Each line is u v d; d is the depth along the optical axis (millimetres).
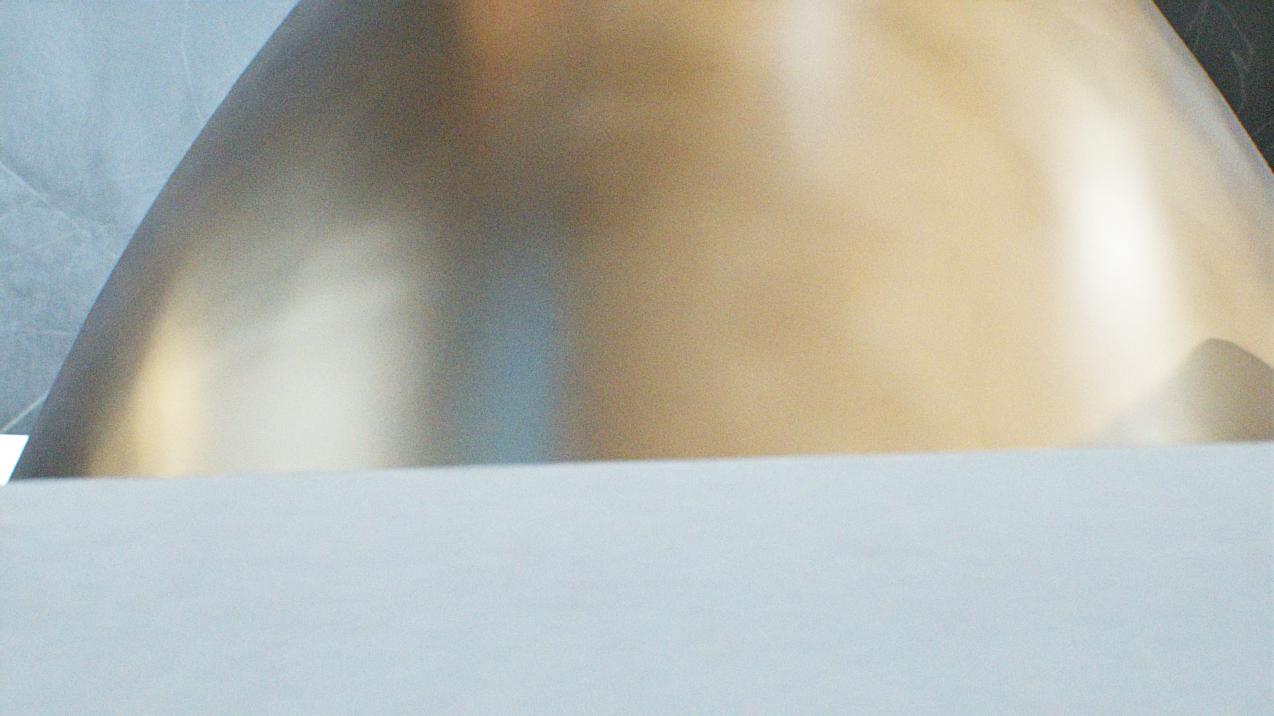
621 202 115
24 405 363
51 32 350
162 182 364
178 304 123
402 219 118
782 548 50
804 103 122
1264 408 115
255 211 125
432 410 107
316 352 113
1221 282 122
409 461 106
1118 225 120
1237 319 120
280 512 52
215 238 126
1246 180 134
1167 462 53
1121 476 53
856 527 51
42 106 352
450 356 110
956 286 113
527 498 52
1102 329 114
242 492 53
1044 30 133
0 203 353
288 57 140
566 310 110
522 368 108
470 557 51
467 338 110
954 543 50
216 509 52
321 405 110
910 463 53
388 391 109
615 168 118
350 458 107
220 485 53
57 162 355
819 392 106
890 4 130
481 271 113
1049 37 133
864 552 50
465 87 126
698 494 52
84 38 352
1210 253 123
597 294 111
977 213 117
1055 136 125
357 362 111
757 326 109
